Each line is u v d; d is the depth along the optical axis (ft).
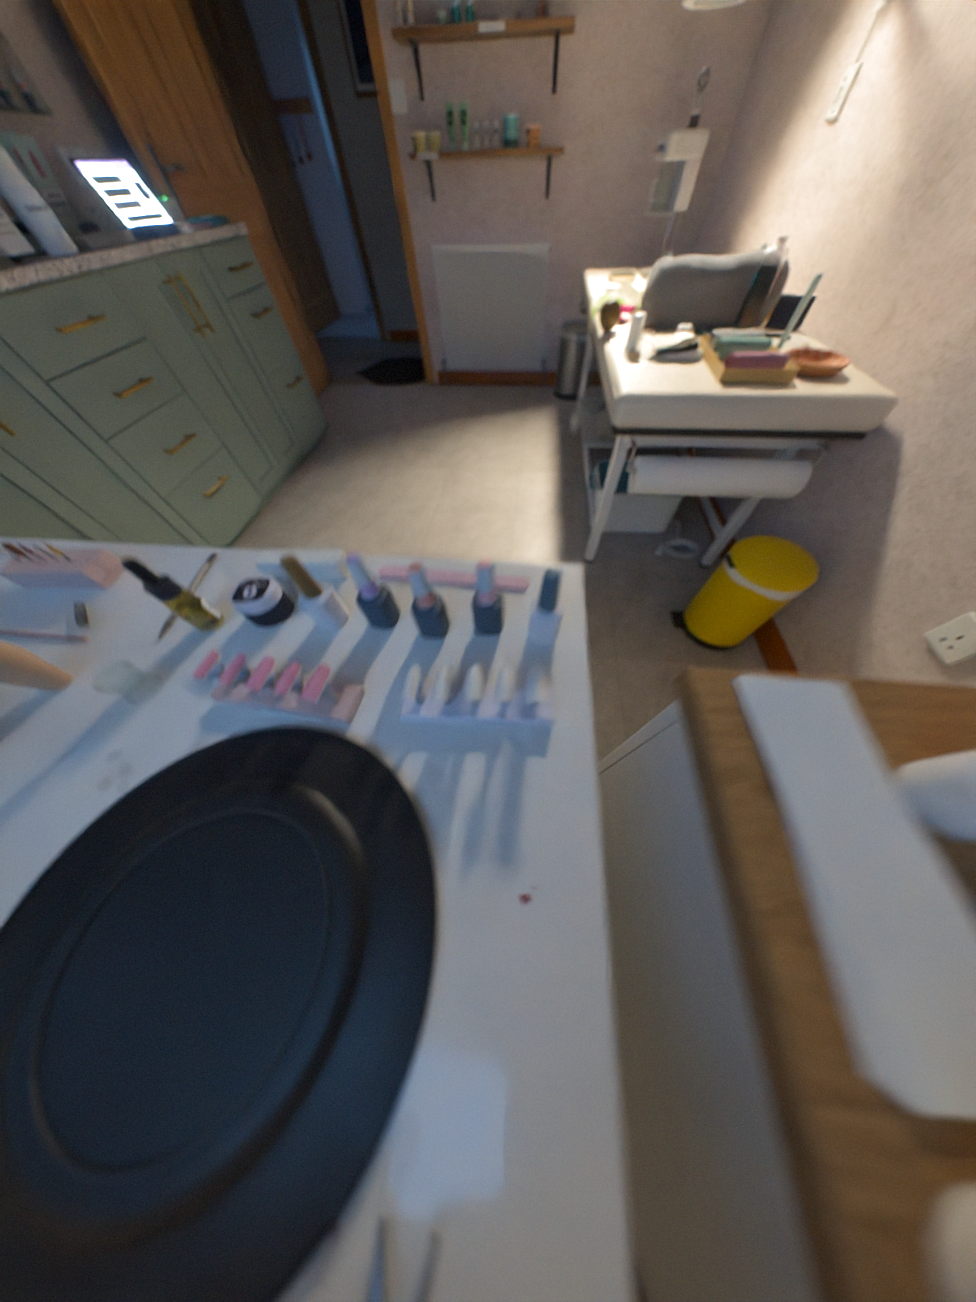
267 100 8.953
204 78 5.199
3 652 0.791
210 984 0.544
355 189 8.411
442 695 0.718
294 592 1.106
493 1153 0.471
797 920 0.507
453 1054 0.524
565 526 5.231
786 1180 0.444
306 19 6.646
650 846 0.932
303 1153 0.461
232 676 0.764
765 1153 0.480
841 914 0.498
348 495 5.862
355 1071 0.502
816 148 3.602
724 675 0.748
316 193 10.597
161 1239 0.424
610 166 5.729
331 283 12.345
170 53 4.706
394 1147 0.476
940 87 2.473
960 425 2.220
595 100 5.235
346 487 6.010
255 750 0.786
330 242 11.470
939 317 2.379
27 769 0.793
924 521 2.385
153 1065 0.495
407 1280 0.419
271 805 0.691
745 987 0.517
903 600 2.482
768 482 2.967
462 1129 0.484
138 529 3.765
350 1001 0.539
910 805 0.585
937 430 2.345
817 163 3.574
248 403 5.060
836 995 0.461
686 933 0.722
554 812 0.716
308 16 6.619
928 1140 0.393
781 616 3.637
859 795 0.589
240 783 0.730
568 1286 0.414
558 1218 0.441
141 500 3.774
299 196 10.323
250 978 0.547
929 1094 0.402
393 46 5.016
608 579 4.553
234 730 0.837
